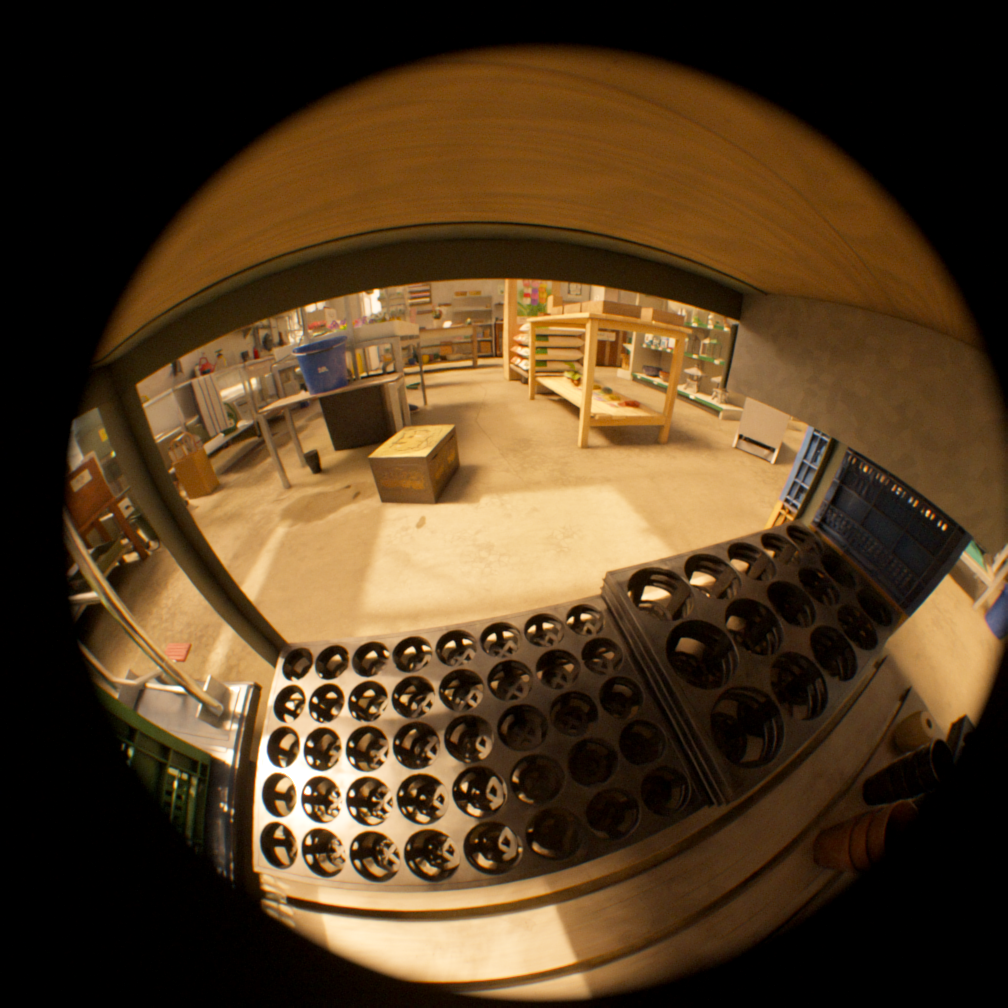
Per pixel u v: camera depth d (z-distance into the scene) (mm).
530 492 1229
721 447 1826
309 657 358
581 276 210
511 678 388
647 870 182
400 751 271
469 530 1015
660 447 1720
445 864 178
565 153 63
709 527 1060
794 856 140
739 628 469
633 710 503
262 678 487
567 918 139
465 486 1262
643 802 244
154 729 113
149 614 491
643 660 357
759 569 492
